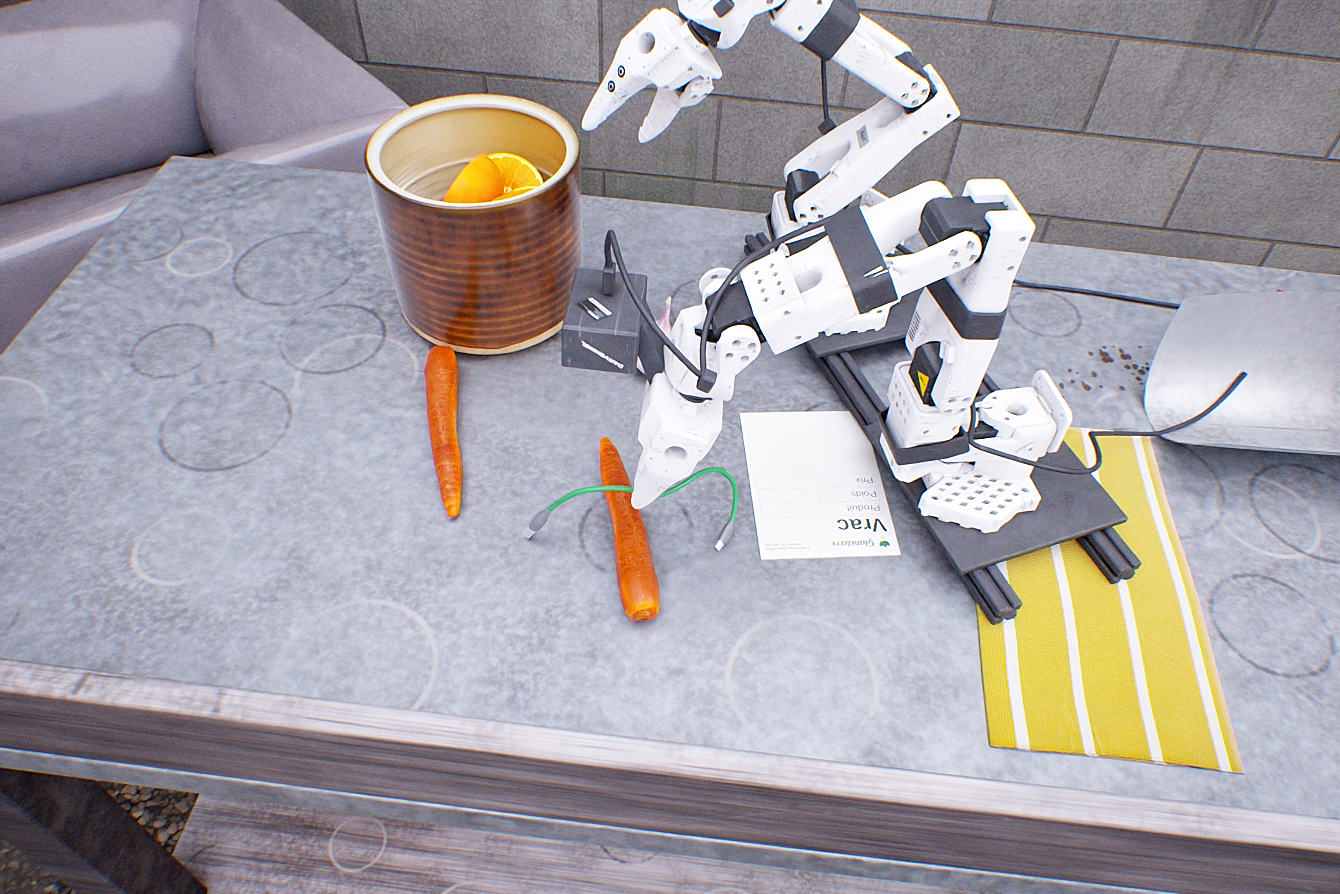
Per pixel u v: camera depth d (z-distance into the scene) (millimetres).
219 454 752
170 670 628
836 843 555
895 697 641
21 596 659
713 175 2179
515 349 828
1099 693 648
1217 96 1919
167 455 749
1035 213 2164
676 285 917
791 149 2110
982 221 538
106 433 760
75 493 720
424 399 802
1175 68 1887
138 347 827
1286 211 2092
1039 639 674
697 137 2112
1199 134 1983
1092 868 545
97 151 1604
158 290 878
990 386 812
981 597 684
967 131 2034
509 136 844
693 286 918
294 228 949
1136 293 946
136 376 804
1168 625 686
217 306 867
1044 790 510
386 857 1138
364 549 699
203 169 1009
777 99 2026
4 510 706
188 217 953
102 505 714
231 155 1270
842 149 755
